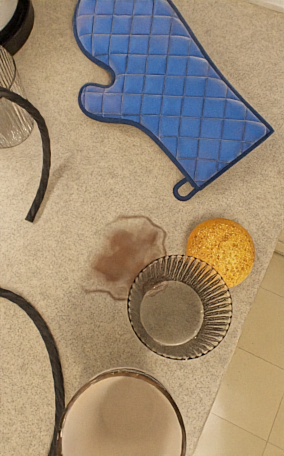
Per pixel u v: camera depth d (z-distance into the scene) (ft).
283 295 4.187
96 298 1.253
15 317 1.238
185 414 1.139
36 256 1.301
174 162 1.352
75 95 1.507
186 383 1.166
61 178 1.393
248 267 1.190
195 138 1.306
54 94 1.510
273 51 1.558
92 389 0.902
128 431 1.106
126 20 1.371
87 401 0.934
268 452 3.709
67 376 1.178
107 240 1.313
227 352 1.193
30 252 1.306
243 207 1.345
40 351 1.203
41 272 1.284
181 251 1.298
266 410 3.827
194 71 1.317
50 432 1.129
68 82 1.528
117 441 1.051
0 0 1.412
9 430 1.133
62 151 1.429
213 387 1.161
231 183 1.375
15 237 1.324
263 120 1.298
